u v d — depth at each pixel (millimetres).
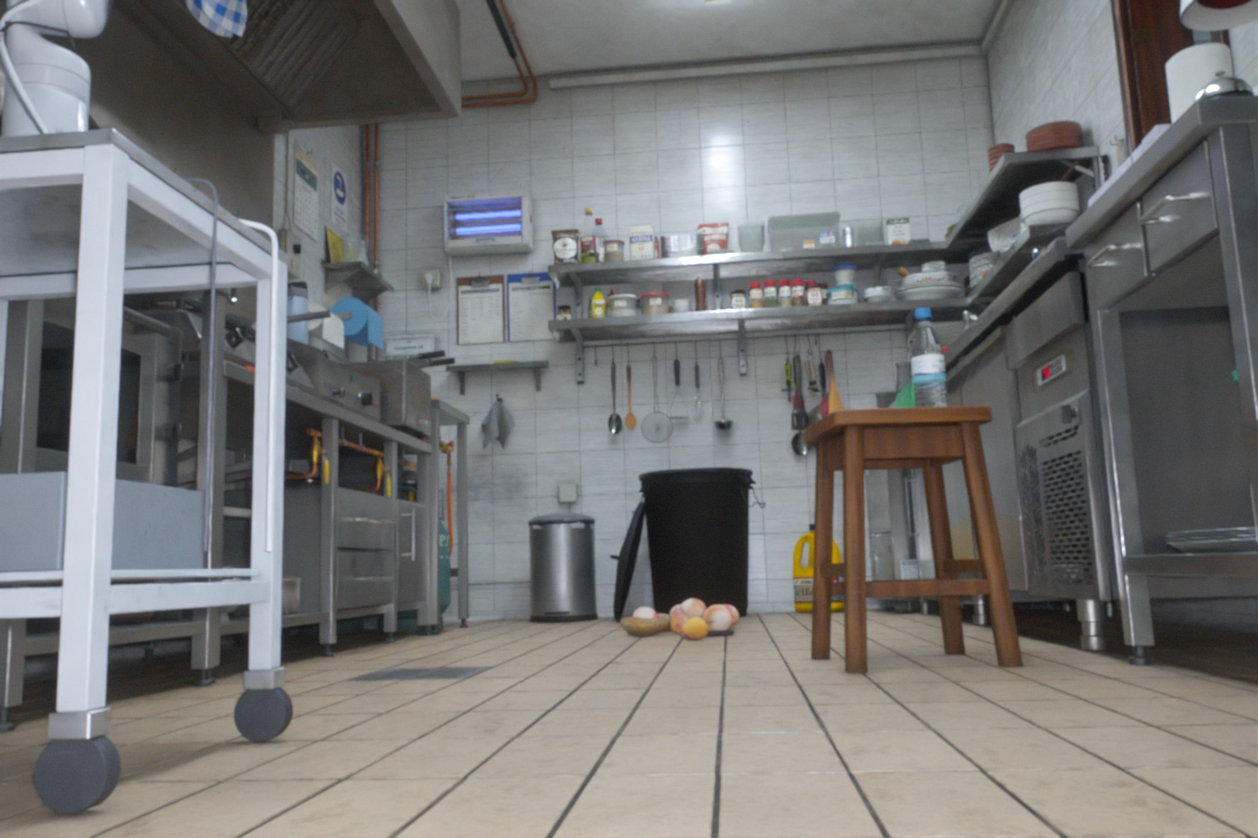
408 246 4939
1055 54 3839
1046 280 2288
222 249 1270
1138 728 1210
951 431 2028
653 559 4232
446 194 4959
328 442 2827
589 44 4719
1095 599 2016
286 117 3906
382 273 4932
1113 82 3303
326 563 2777
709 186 4831
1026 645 2399
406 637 3537
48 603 959
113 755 948
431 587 3671
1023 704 1438
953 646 2217
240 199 3701
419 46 3420
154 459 2032
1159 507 2004
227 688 2015
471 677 2074
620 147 4904
